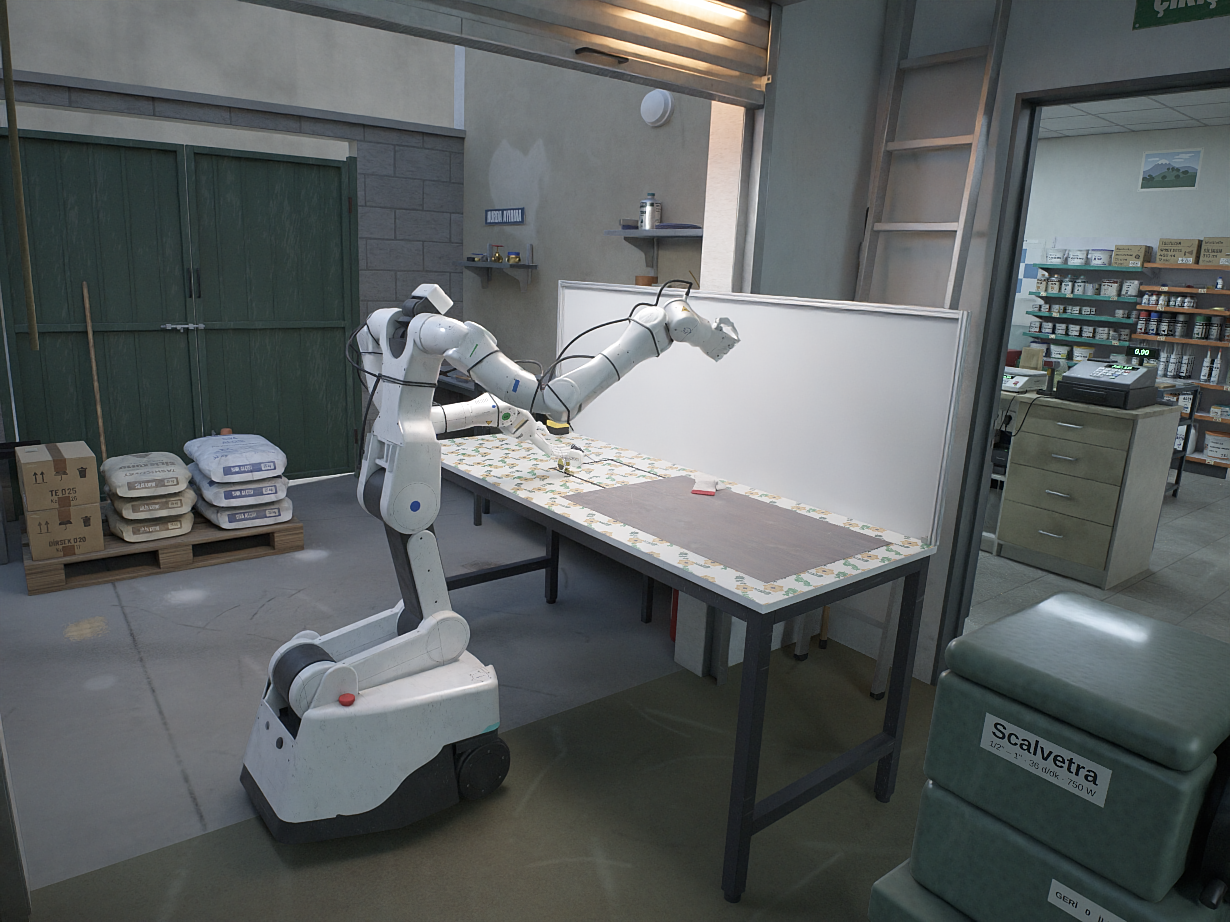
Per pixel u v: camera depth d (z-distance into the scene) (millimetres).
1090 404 4084
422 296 2081
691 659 3066
